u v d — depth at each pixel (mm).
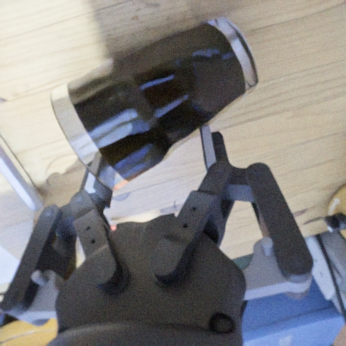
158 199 322
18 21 176
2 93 206
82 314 110
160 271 104
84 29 187
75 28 186
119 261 121
